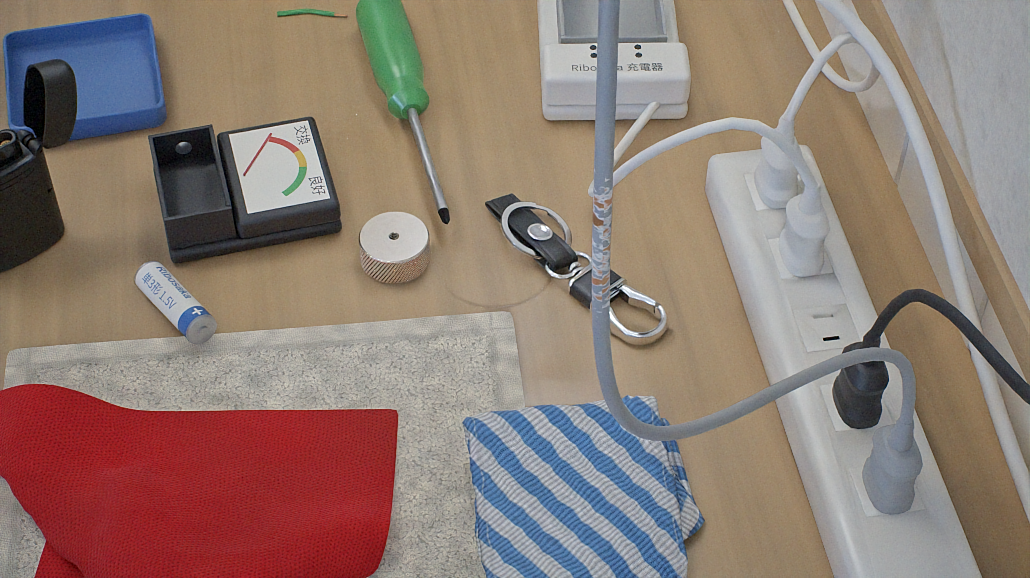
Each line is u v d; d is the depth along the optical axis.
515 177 0.834
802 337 0.734
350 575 0.674
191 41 0.899
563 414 0.715
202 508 0.687
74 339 0.765
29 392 0.721
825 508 0.682
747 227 0.776
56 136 0.763
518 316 0.776
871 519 0.673
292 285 0.787
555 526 0.684
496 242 0.806
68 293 0.783
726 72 0.885
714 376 0.754
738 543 0.697
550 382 0.751
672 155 0.845
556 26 0.893
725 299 0.783
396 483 0.710
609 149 0.414
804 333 0.735
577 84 0.840
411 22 0.910
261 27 0.907
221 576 0.654
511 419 0.711
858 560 0.661
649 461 0.705
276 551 0.667
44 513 0.687
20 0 0.920
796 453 0.715
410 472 0.714
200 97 0.871
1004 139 0.702
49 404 0.716
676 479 0.706
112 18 0.889
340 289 0.786
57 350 0.756
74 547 0.676
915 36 0.788
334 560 0.670
